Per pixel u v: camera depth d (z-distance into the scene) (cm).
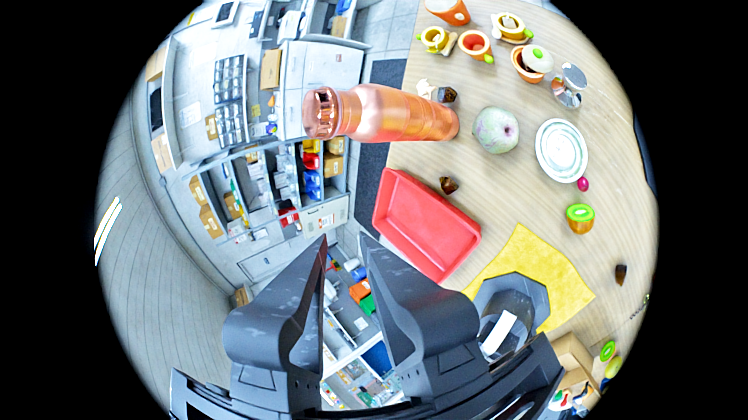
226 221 154.3
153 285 38.8
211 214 114.0
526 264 23.3
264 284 257.6
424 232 42.3
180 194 90.7
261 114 121.1
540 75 7.3
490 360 134.5
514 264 25.5
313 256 7.2
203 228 133.9
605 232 7.8
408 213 44.3
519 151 18.6
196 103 57.1
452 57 17.8
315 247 7.9
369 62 116.7
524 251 23.2
